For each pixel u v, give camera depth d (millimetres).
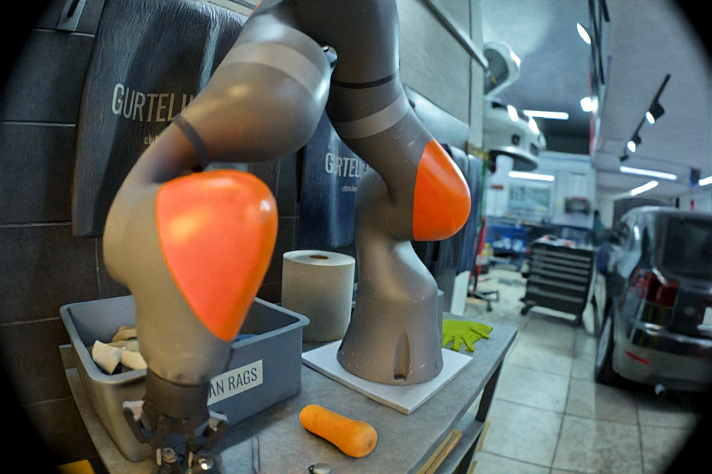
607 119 3390
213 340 277
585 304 3416
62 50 416
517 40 5206
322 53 360
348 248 1300
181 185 257
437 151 606
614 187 10591
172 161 308
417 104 1599
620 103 2734
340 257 959
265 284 991
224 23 558
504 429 1689
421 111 1640
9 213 388
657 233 1662
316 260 890
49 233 474
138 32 424
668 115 2496
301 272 849
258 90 302
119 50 396
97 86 380
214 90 299
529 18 4307
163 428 302
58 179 480
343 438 432
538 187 8105
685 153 3551
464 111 2154
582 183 7428
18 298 409
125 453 312
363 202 703
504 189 8654
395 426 529
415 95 1574
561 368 2428
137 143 500
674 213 1661
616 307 1963
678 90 1864
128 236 240
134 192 260
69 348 476
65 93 453
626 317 1765
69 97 464
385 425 531
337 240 957
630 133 3639
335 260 912
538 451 1434
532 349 2857
